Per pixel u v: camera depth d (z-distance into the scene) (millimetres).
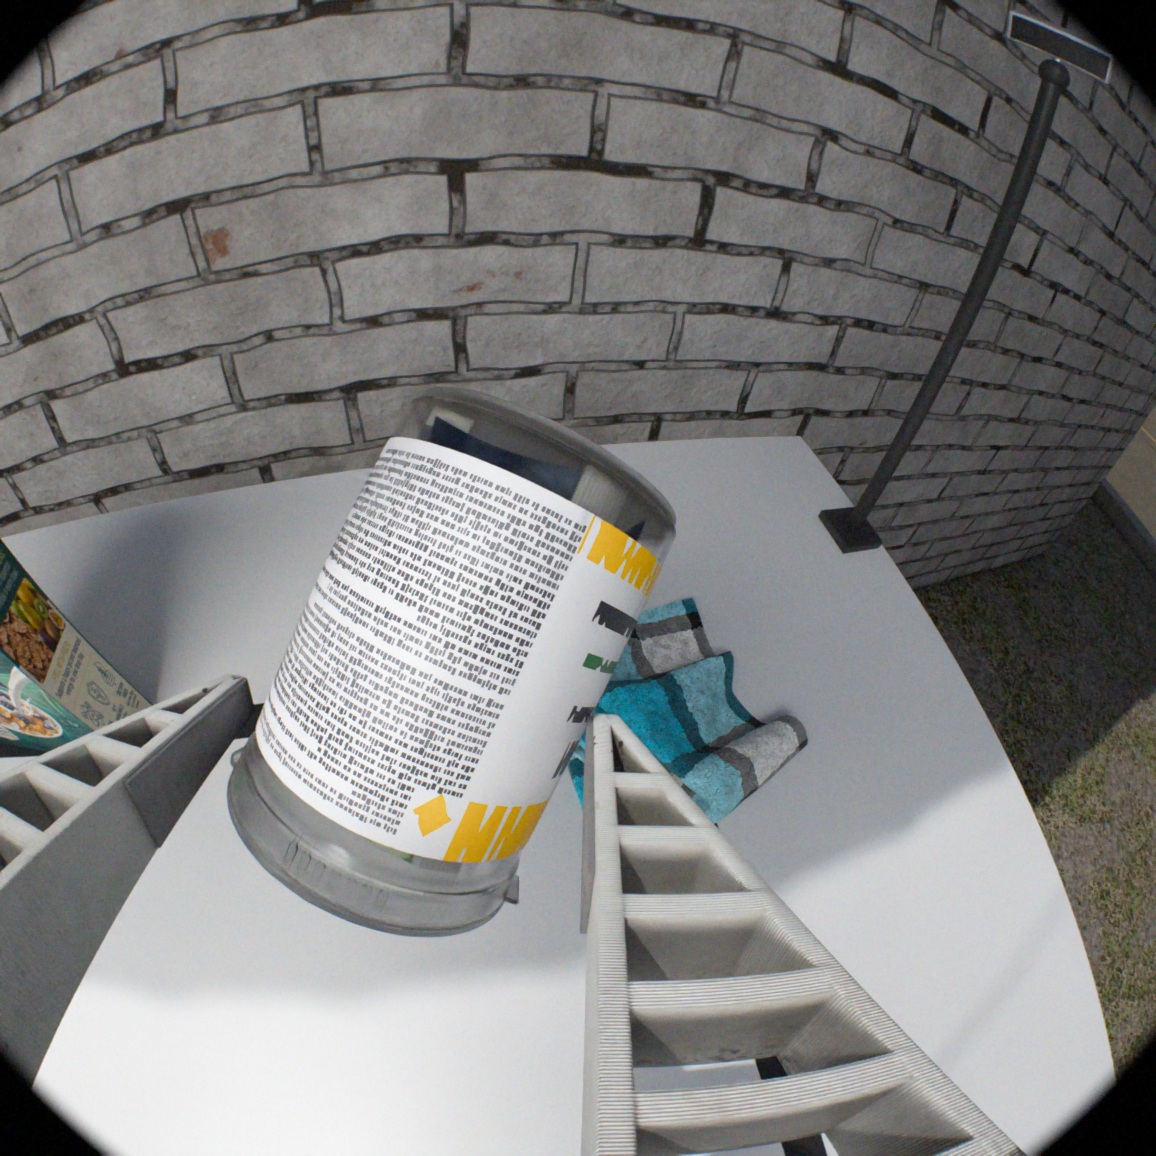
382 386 651
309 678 78
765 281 656
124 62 237
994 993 256
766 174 529
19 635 214
